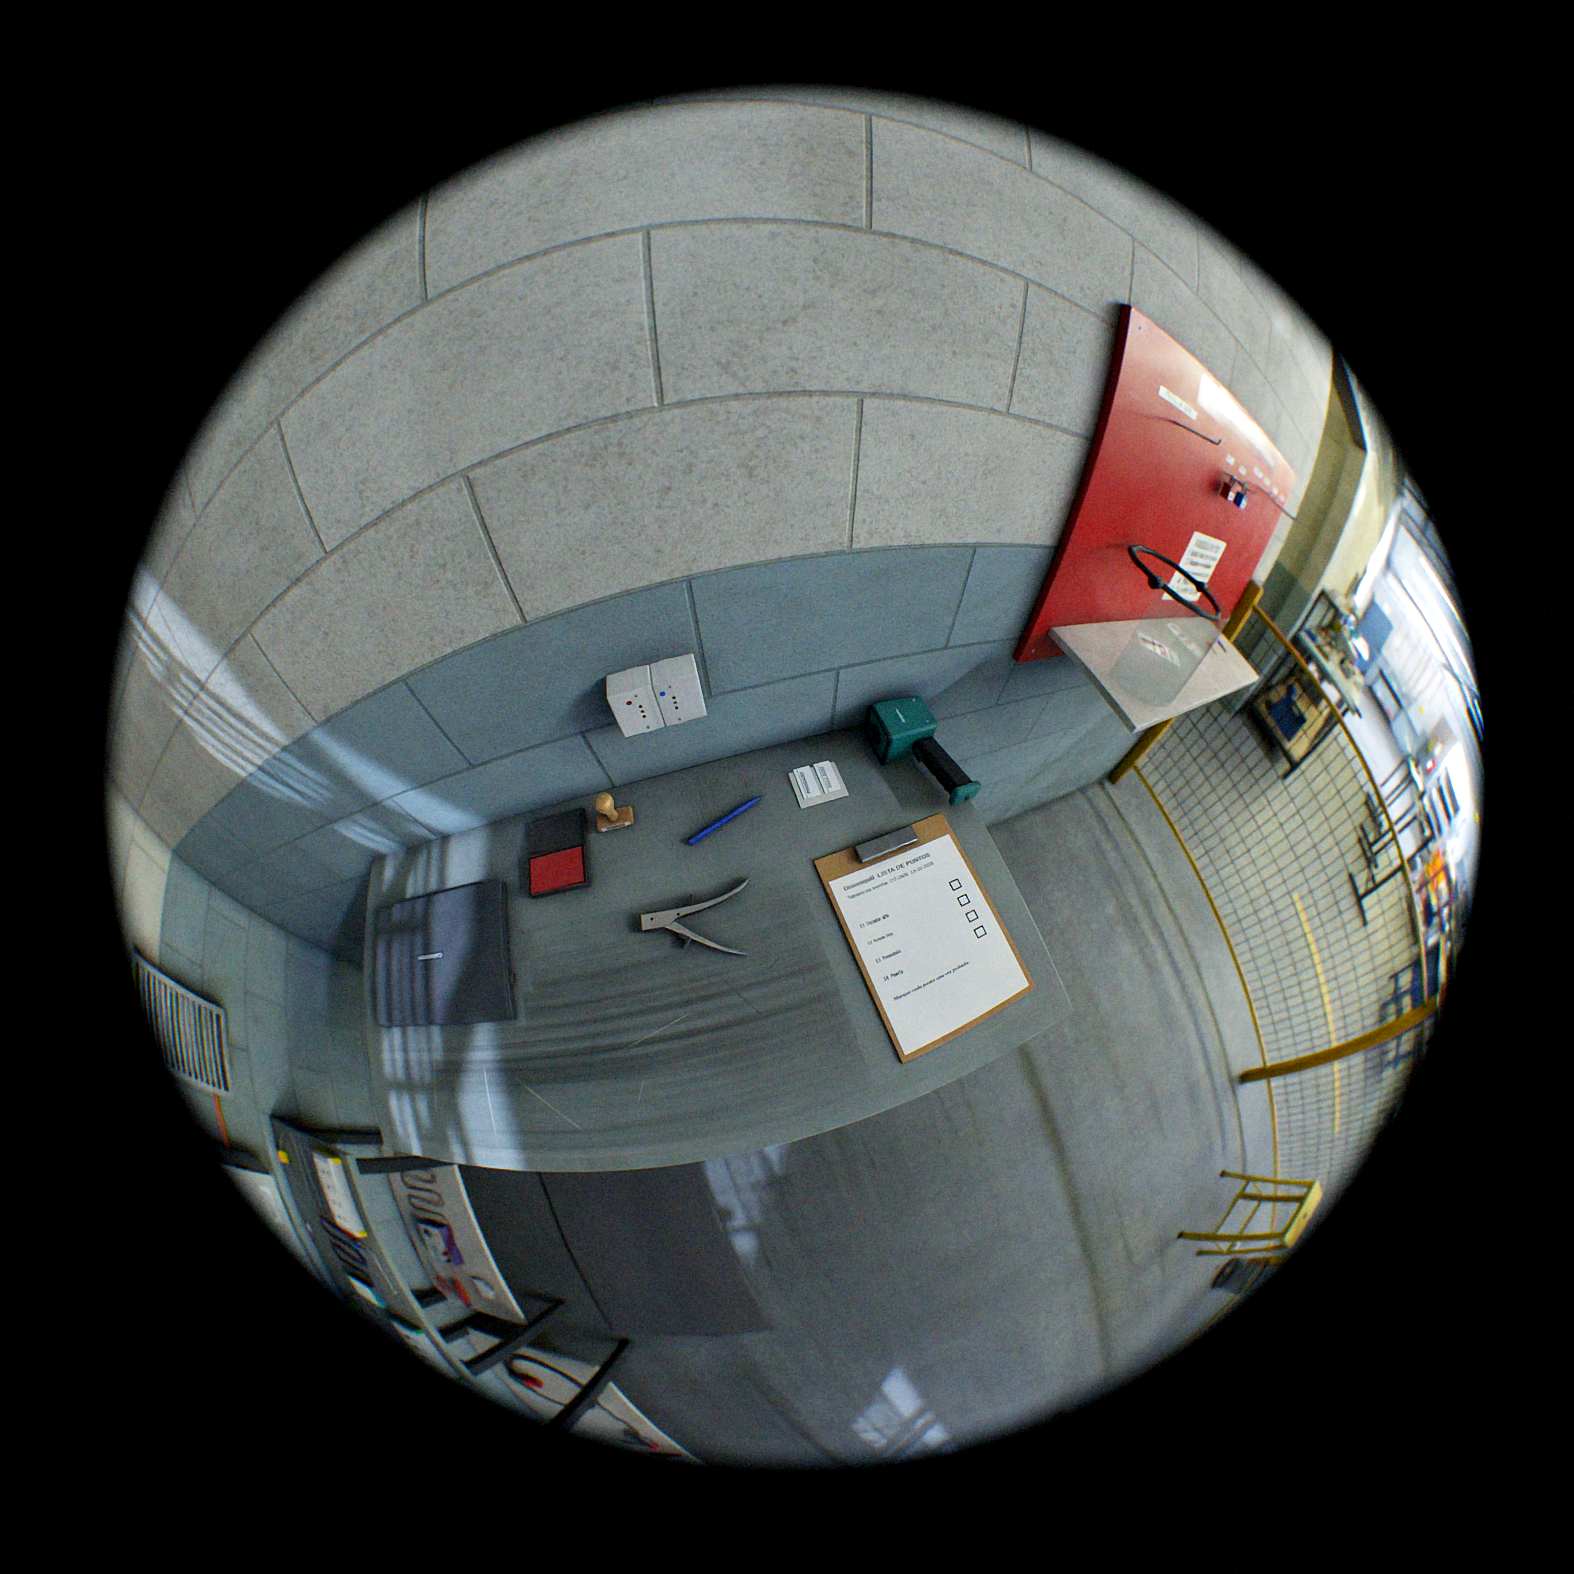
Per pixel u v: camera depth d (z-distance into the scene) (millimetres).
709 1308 597
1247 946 1183
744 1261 741
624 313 193
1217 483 422
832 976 545
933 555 521
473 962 503
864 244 168
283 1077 348
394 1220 381
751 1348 475
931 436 373
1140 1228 567
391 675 375
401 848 622
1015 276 185
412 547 280
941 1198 861
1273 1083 718
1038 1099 1024
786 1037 498
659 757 690
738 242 155
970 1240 743
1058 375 300
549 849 639
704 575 458
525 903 588
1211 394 251
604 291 167
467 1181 751
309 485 147
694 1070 469
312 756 376
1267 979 1055
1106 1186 755
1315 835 1456
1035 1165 881
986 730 965
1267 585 1453
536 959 540
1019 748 1113
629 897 603
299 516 161
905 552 507
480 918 544
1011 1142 948
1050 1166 866
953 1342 427
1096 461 398
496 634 411
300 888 559
